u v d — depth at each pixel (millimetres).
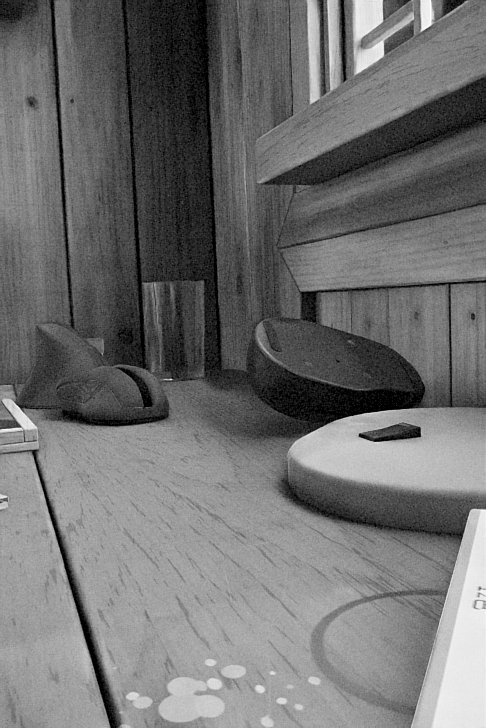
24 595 201
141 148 1195
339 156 652
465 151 551
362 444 281
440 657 120
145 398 486
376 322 742
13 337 1146
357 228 719
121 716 141
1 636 176
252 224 1067
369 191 692
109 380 491
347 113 584
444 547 225
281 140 716
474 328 590
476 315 587
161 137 1205
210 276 1251
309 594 193
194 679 152
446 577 201
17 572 219
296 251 875
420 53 483
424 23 683
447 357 630
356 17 784
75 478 338
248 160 1064
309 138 655
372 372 447
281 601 190
